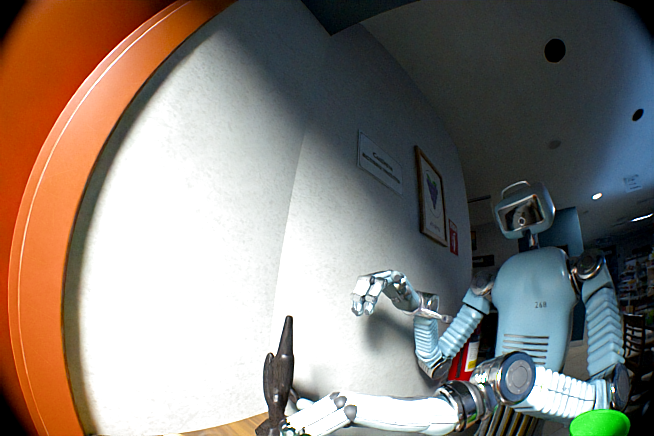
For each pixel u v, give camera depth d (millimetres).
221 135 283
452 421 109
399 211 688
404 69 1193
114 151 150
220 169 281
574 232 2115
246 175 321
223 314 259
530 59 709
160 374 158
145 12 147
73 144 97
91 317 108
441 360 498
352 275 484
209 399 200
